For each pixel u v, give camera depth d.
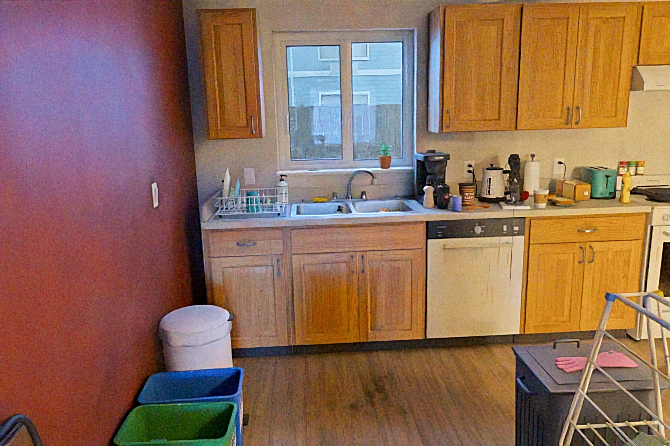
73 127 1.699
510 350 3.369
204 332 2.359
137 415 2.054
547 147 3.721
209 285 3.172
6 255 1.292
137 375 2.229
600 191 3.429
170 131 2.948
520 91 3.293
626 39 3.264
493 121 3.323
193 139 3.563
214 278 3.144
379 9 3.458
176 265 2.967
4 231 1.287
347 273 3.190
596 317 3.355
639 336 3.371
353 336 3.277
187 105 3.416
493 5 3.194
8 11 1.343
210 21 3.098
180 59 3.266
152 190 2.544
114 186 2.045
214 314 2.474
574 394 1.827
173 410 2.072
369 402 2.818
